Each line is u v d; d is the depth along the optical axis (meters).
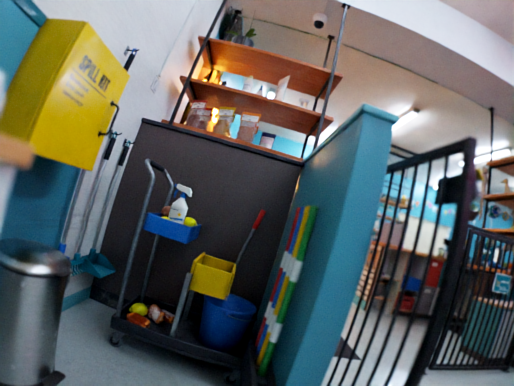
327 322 0.682
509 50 2.002
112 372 0.860
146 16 1.198
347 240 0.717
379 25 2.045
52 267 0.666
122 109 1.323
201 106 1.872
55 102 0.627
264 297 1.517
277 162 1.588
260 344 0.915
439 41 1.939
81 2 0.743
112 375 0.841
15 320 0.558
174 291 1.459
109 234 1.489
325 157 1.119
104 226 1.475
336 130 1.007
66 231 1.024
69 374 0.734
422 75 2.464
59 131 0.682
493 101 2.300
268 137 1.987
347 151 0.838
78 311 1.214
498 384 1.220
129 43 1.157
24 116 0.580
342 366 1.459
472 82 2.202
